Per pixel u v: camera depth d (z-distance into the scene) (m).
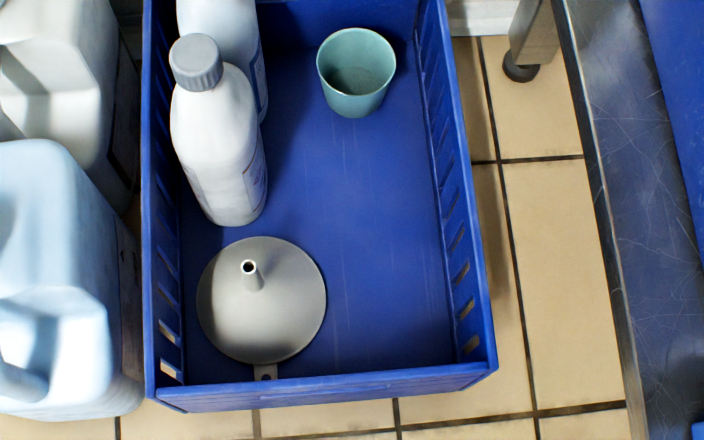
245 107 0.601
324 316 0.735
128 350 0.645
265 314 0.680
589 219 0.781
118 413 0.688
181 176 0.773
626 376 0.533
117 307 0.626
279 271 0.692
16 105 0.638
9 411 0.588
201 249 0.751
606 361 0.738
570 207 0.784
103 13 0.653
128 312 0.661
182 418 0.715
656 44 0.572
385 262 0.751
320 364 0.721
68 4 0.576
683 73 0.534
